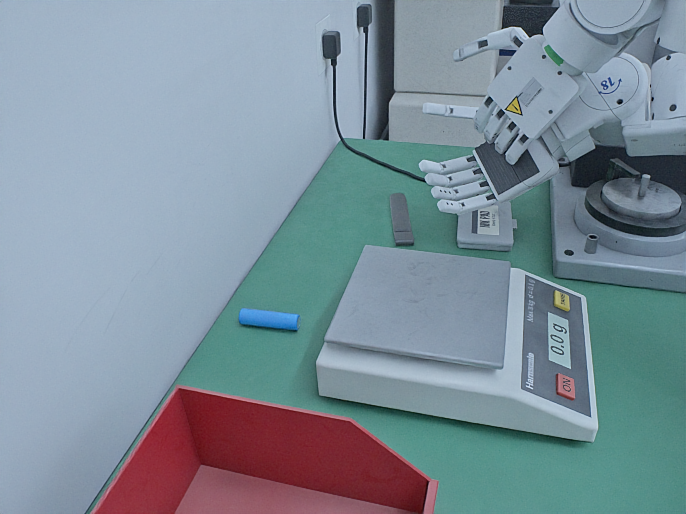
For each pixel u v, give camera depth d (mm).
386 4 1387
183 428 463
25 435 412
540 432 502
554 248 727
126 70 477
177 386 448
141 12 486
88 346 472
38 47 383
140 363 550
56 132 409
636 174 724
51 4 388
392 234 806
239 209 726
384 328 536
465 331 528
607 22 524
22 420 408
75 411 465
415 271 608
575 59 563
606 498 462
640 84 622
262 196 792
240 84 686
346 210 866
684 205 714
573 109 654
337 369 525
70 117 421
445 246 777
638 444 504
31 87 382
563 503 461
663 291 679
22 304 397
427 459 502
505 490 473
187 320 630
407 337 525
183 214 596
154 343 570
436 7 1199
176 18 538
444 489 477
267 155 792
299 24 848
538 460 496
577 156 699
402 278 599
